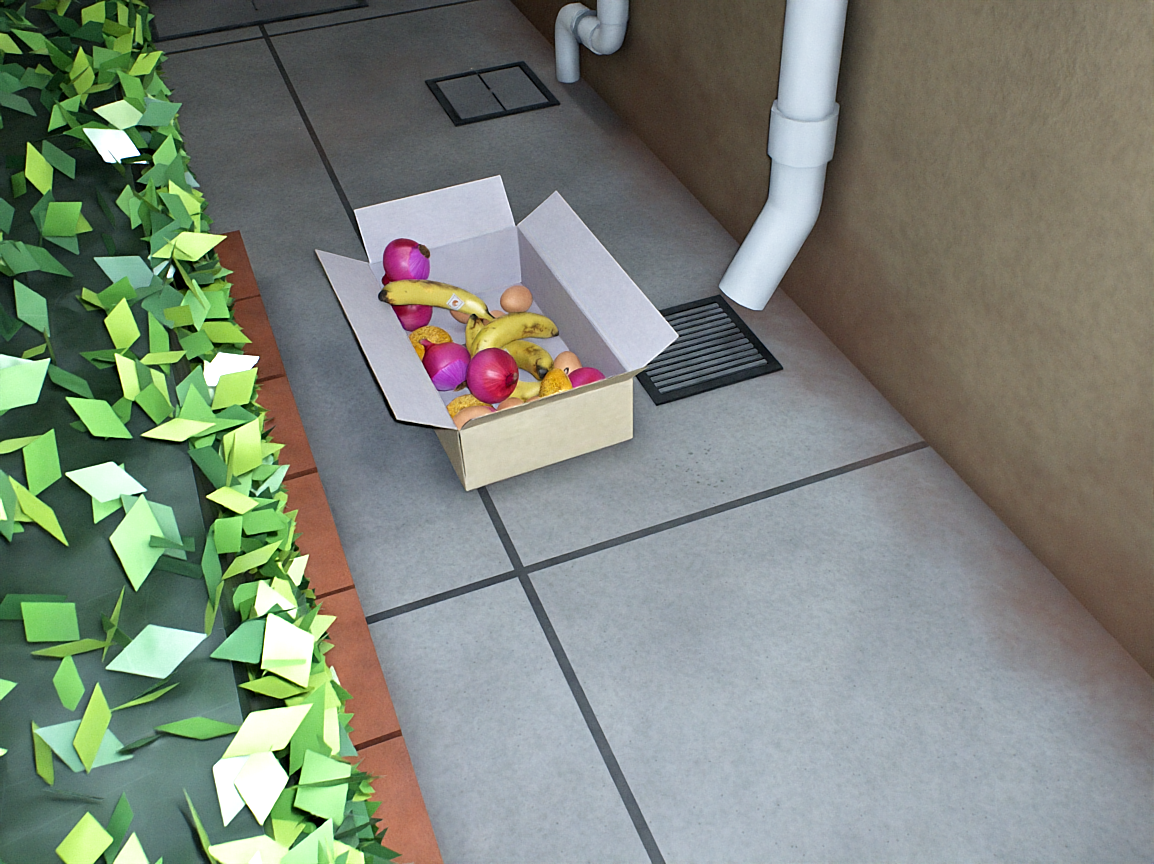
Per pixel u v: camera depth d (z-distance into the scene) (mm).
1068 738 1163
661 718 1195
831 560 1352
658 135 2068
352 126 2237
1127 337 1112
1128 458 1156
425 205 1699
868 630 1273
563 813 1118
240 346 1161
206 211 2009
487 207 1725
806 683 1223
